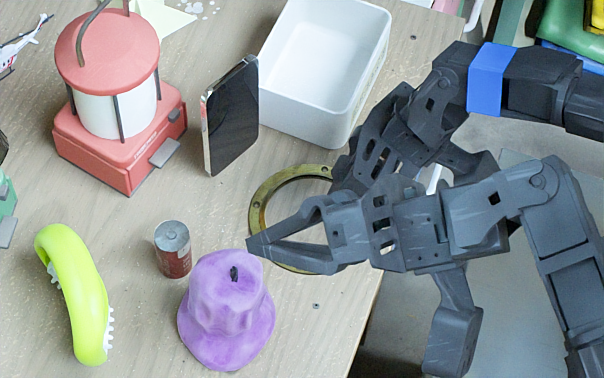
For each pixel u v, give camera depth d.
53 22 1.283
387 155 1.047
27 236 1.156
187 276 1.118
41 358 1.093
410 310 1.941
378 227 0.785
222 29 1.255
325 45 1.227
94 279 1.019
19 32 1.281
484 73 0.882
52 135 1.210
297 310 1.090
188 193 1.161
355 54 1.218
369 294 1.090
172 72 1.234
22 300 1.123
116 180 1.147
